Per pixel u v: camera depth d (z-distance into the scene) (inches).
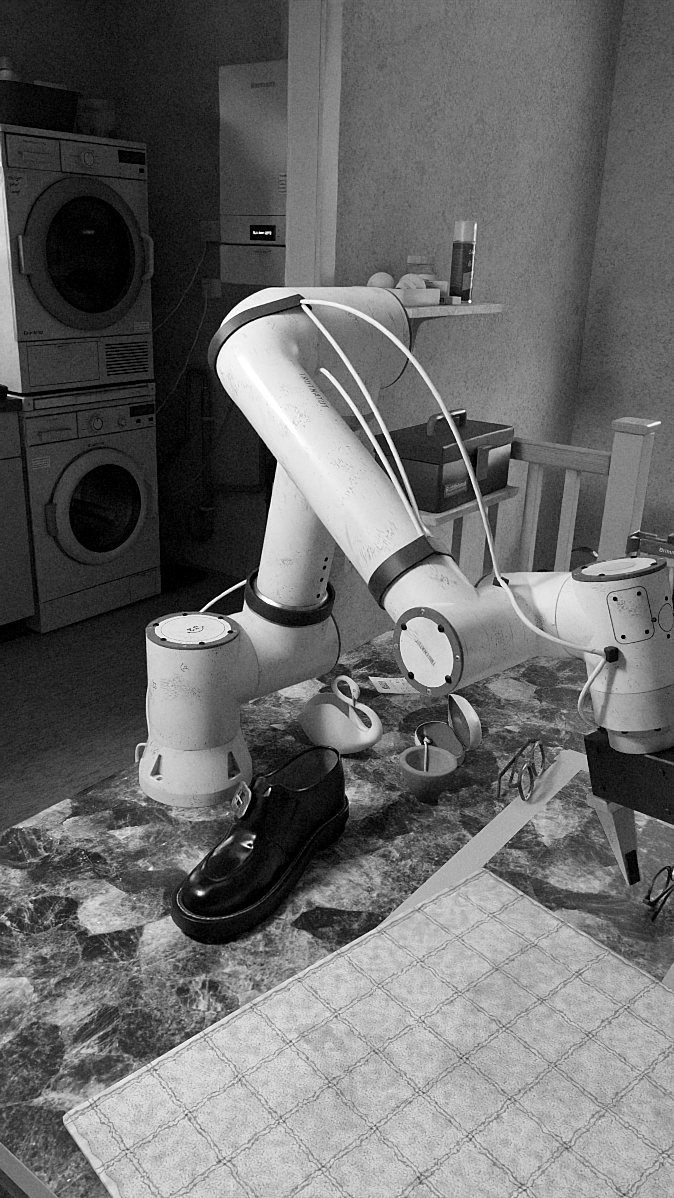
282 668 47.51
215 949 36.82
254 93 121.46
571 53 97.09
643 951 37.49
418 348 87.53
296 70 69.88
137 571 149.97
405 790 48.05
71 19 143.53
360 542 33.03
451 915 38.91
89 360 133.07
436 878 41.40
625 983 35.60
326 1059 31.83
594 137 105.70
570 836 44.72
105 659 131.69
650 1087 31.17
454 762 46.46
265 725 54.04
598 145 106.96
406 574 32.01
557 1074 31.53
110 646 135.93
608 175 109.38
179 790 45.73
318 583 46.67
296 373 35.99
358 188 75.17
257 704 56.47
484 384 99.13
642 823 45.94
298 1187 27.47
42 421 129.01
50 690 122.16
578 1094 30.81
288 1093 30.50
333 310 38.82
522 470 111.40
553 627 32.34
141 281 134.72
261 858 38.71
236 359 36.41
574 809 46.90
